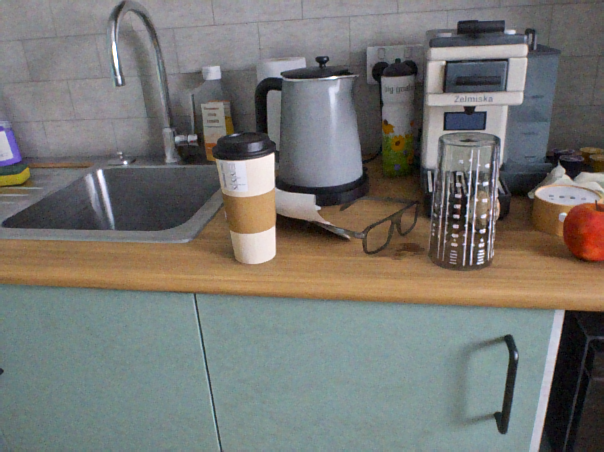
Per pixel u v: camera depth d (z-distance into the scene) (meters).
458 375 0.657
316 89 0.801
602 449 0.690
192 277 0.656
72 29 1.154
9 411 0.867
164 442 0.821
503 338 0.622
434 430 0.703
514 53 0.668
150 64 1.153
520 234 0.703
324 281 0.622
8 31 1.185
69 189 1.079
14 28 1.179
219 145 0.617
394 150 0.954
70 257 0.729
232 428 0.777
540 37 0.979
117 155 1.265
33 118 1.268
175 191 1.166
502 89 0.682
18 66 1.217
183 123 1.196
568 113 1.025
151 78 1.166
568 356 0.732
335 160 0.838
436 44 0.687
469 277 0.602
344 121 0.828
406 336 0.648
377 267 0.641
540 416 0.682
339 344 0.673
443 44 0.685
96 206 1.171
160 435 0.816
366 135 1.125
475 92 0.701
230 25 1.083
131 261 0.704
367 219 0.789
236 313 0.685
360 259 0.664
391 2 1.005
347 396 0.707
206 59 1.123
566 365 0.739
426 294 0.595
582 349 0.678
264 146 0.616
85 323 0.746
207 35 1.101
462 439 0.700
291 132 0.840
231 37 1.093
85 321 0.745
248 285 0.639
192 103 1.123
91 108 1.226
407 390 0.683
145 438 0.826
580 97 1.009
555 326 0.623
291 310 0.665
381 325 0.648
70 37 1.162
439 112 0.816
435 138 0.835
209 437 0.796
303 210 0.693
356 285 0.613
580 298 0.561
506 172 0.828
